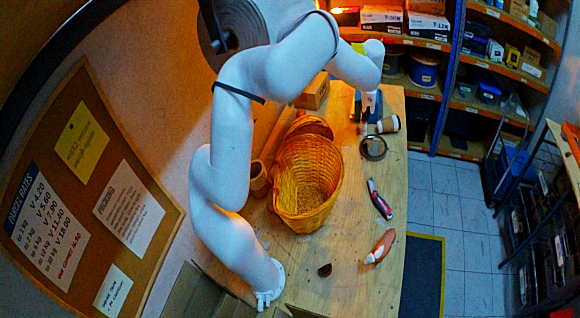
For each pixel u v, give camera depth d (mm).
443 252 1269
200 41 484
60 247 186
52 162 174
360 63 474
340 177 575
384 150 792
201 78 584
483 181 1468
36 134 128
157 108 448
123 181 363
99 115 283
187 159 576
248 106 358
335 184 670
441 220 1417
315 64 330
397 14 1190
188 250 599
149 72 403
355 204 709
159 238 478
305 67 315
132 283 378
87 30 193
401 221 630
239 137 336
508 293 869
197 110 591
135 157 394
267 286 536
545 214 622
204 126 630
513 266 953
